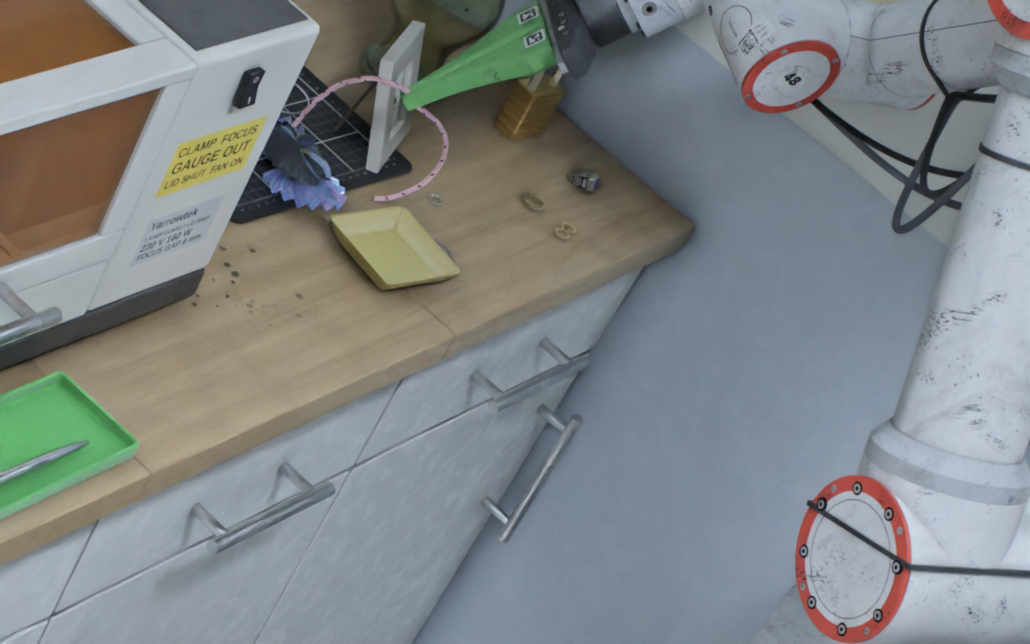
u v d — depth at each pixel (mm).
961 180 1847
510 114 2425
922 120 2289
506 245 2305
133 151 1816
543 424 2627
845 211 2362
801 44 2035
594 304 2475
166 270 1983
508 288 2258
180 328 2038
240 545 2219
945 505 1792
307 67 2385
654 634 2643
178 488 2025
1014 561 1833
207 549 2057
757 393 2479
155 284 1986
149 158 1832
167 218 1922
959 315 1776
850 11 2085
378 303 2166
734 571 2560
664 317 2515
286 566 2347
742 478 2520
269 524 2096
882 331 2378
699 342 2500
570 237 2356
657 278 2506
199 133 1866
